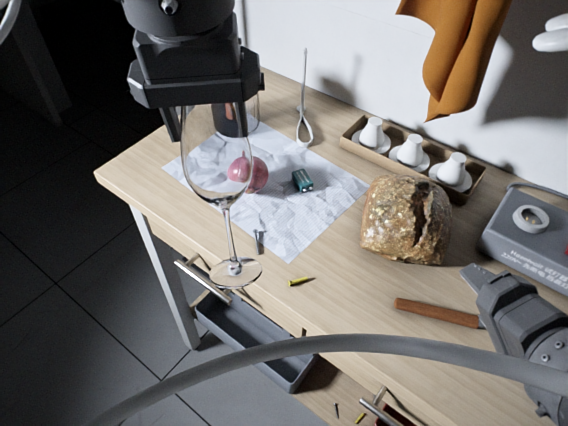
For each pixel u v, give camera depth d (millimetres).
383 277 688
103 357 1471
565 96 699
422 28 732
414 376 586
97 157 2128
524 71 715
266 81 1050
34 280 1670
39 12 2891
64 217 1877
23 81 2166
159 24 316
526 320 405
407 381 581
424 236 659
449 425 556
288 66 1040
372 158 852
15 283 1662
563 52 663
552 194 804
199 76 374
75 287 1650
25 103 2366
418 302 643
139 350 1487
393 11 746
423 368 593
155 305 1599
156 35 325
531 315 407
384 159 834
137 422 1337
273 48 1035
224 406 1367
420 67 827
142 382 1416
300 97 1006
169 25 316
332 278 687
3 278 1676
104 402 1376
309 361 1152
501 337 442
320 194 805
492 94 772
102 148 2176
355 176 836
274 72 1076
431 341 120
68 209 1907
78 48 2812
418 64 826
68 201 1938
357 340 130
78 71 2633
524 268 677
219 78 378
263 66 1094
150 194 806
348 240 736
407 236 659
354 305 656
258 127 934
